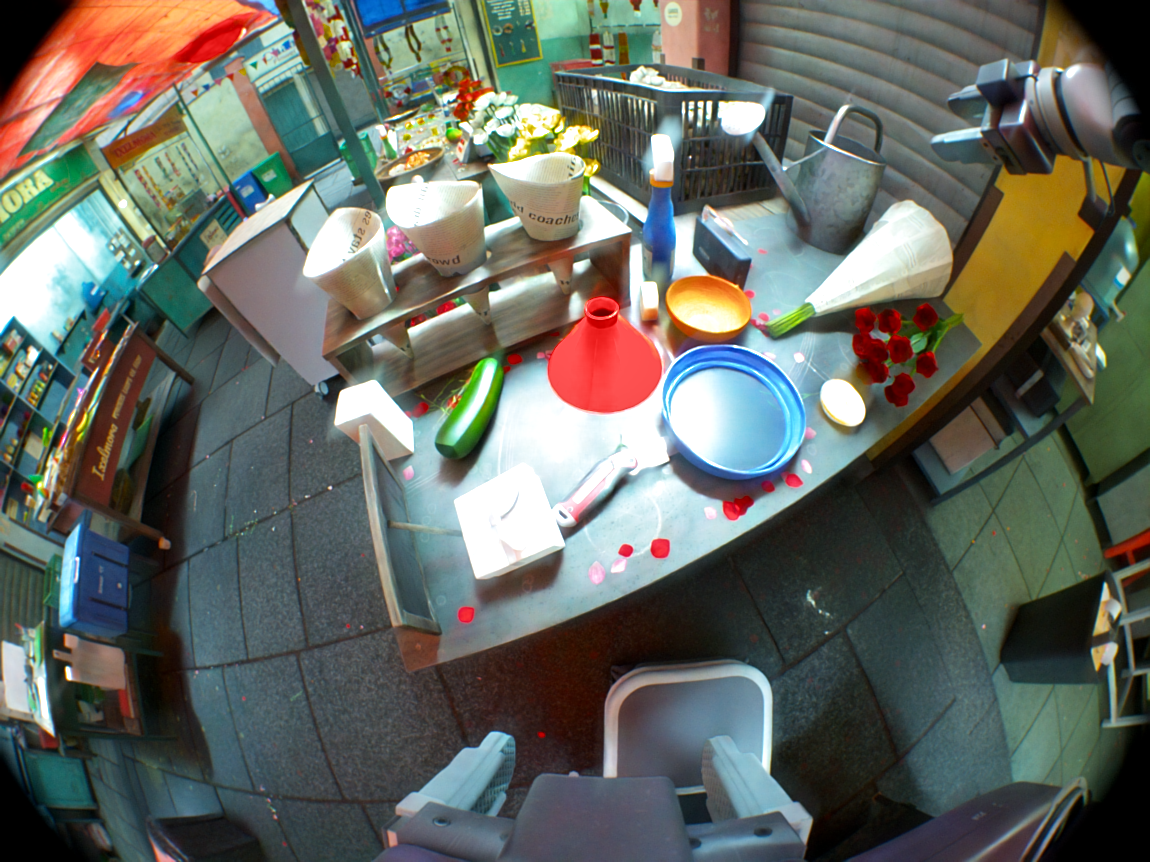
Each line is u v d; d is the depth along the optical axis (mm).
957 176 380
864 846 306
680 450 395
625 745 613
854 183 425
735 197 685
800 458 383
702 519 367
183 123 1504
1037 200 176
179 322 2241
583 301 534
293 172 4352
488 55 2735
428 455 448
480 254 414
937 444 955
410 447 447
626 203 741
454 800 71
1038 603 498
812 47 483
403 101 2789
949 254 346
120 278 2196
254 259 910
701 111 515
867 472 946
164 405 1609
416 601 296
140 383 1381
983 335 429
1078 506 633
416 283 418
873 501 1012
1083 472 687
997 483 895
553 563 365
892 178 561
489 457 436
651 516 377
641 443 420
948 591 775
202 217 2139
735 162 664
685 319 493
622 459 389
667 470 400
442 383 504
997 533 800
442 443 390
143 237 2128
